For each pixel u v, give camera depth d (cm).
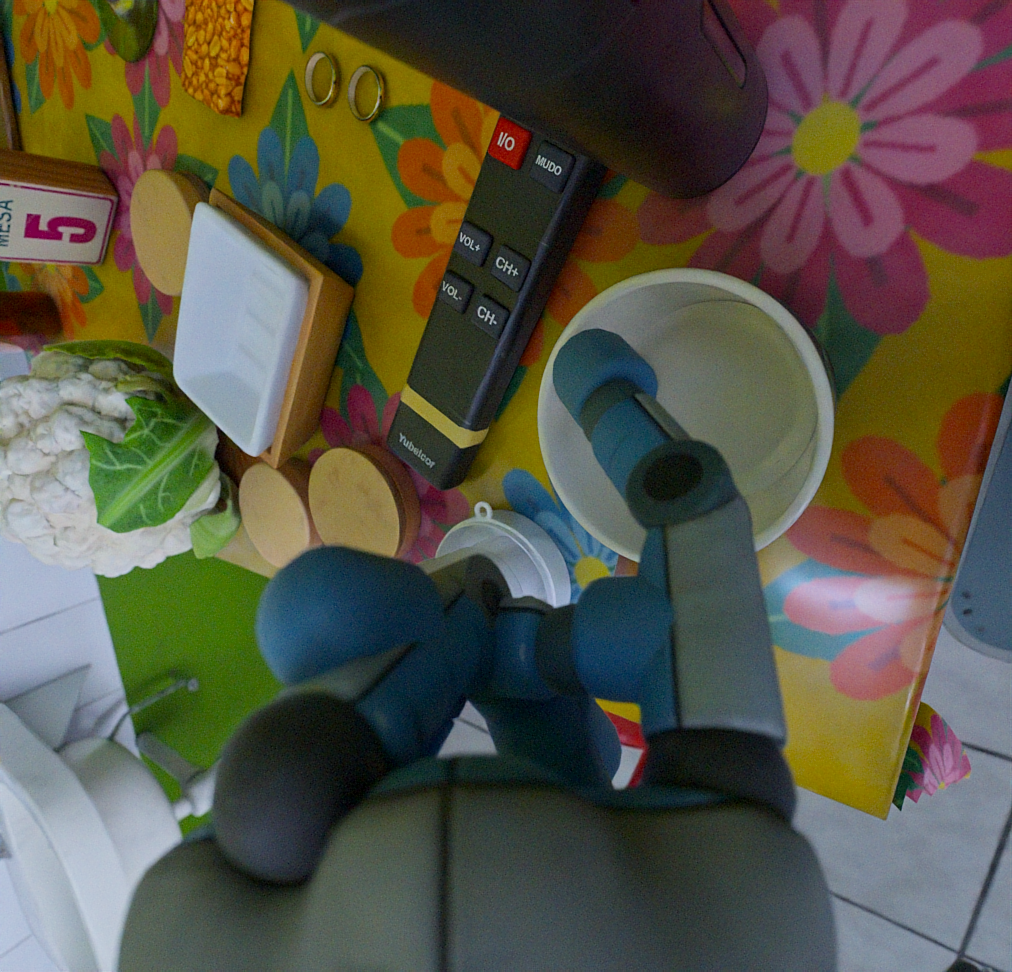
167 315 43.0
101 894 76.3
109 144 41.2
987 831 89.9
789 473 20.3
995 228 17.3
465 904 5.6
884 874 100.7
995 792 87.8
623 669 10.1
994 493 58.3
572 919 5.7
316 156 31.1
